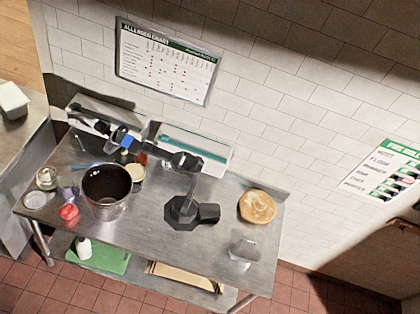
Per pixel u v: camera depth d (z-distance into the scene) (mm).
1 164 1701
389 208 1879
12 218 1948
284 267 2766
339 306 2698
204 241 1744
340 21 1162
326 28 1192
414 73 1243
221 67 1421
